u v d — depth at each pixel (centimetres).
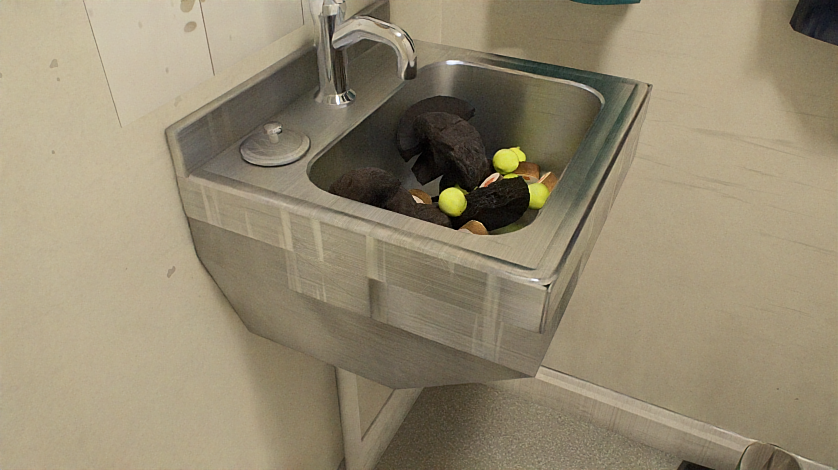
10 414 52.5
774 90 90.6
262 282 65.4
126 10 52.0
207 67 61.7
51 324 53.7
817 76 87.3
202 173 61.3
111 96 53.0
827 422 115.8
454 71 83.1
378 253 54.9
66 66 48.7
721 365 119.4
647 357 126.1
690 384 125.0
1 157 46.1
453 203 68.9
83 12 48.8
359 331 64.1
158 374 67.4
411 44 65.7
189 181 61.1
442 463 133.8
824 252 99.7
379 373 71.1
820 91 88.1
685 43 92.4
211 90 63.3
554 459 134.4
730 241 105.6
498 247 52.7
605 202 65.3
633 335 124.8
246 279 66.7
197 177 60.9
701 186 102.7
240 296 71.5
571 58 101.0
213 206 61.5
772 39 87.3
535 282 49.4
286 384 92.8
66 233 52.7
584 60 100.2
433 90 83.5
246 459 88.3
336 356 73.0
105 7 50.2
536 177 79.9
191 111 61.6
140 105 55.8
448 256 51.7
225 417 80.9
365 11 83.0
